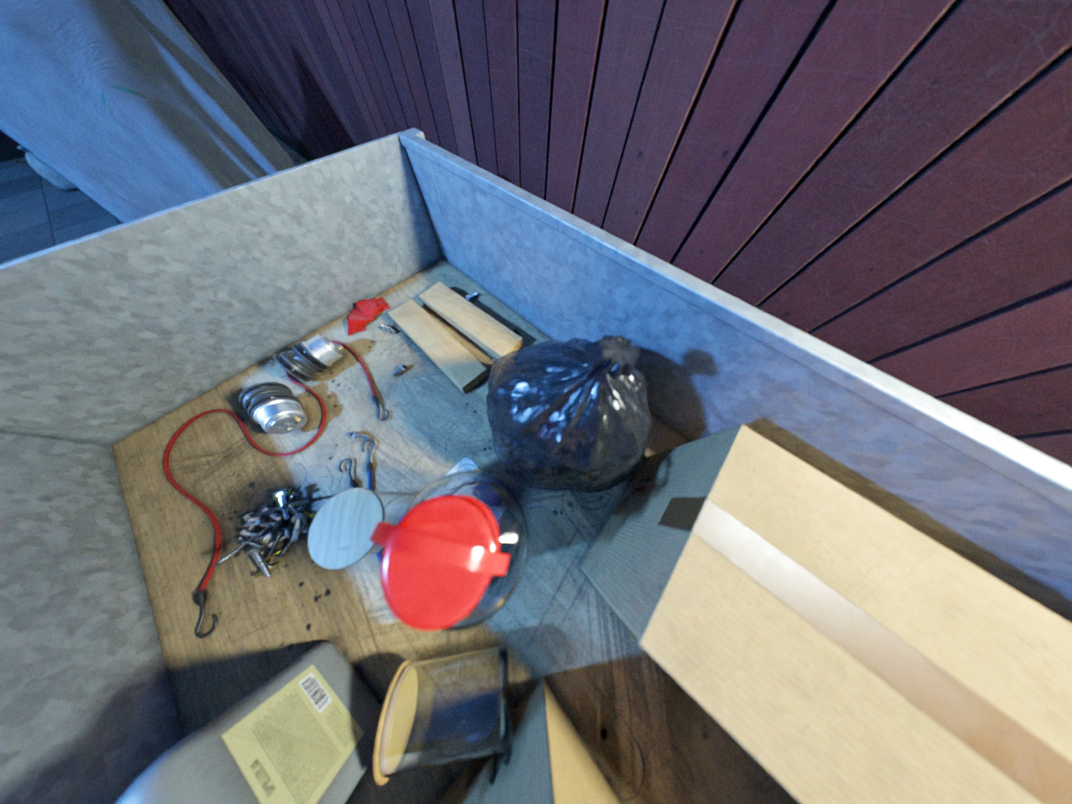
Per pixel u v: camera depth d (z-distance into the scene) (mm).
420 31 662
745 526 254
